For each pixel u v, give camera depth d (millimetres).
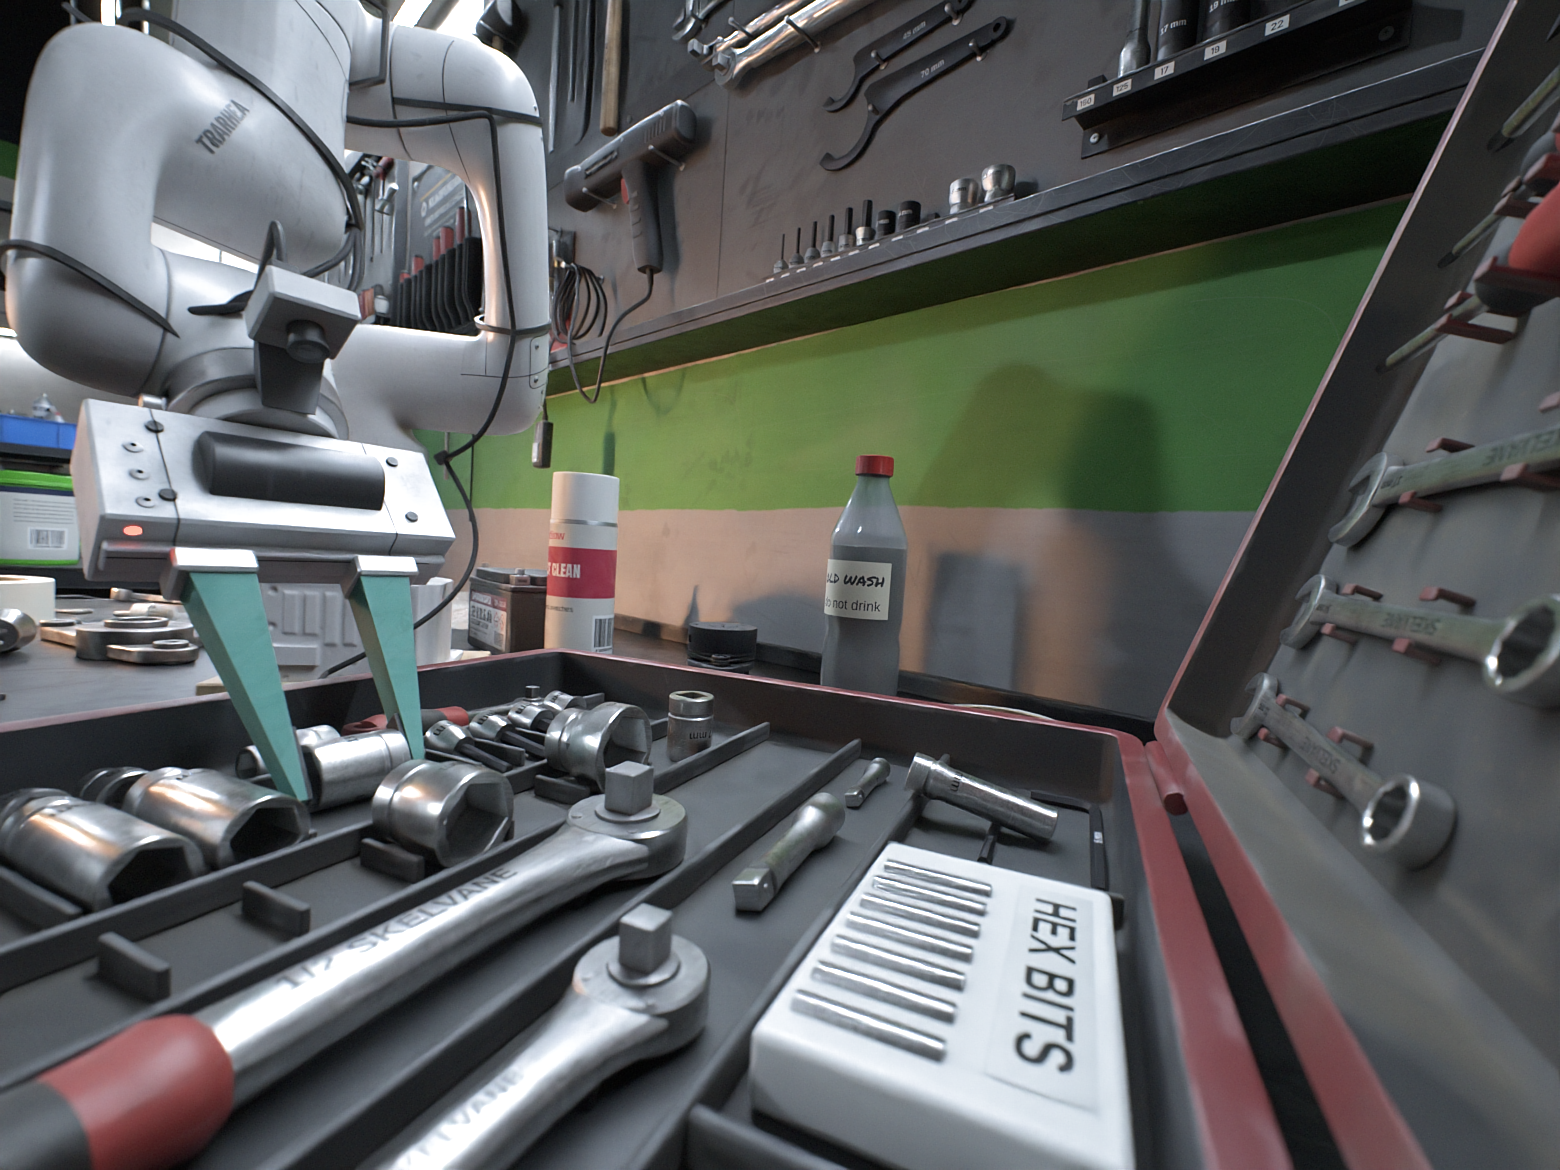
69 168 295
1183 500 562
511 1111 120
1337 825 192
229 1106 123
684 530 1024
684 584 1024
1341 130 417
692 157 977
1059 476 633
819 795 283
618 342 975
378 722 341
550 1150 129
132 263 309
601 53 1147
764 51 834
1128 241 558
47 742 251
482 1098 122
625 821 237
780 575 884
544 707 414
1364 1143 88
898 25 732
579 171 1098
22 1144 101
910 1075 130
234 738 307
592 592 651
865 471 553
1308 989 115
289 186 362
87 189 298
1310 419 311
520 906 190
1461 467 197
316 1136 117
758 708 430
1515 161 280
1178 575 565
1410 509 238
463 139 471
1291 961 124
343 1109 122
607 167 1039
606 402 1175
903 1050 136
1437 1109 91
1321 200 481
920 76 705
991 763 373
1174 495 567
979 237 584
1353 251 488
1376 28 460
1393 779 159
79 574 1504
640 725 326
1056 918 192
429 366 542
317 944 173
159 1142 113
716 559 973
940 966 162
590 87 1149
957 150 683
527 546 1381
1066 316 629
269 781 280
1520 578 161
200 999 150
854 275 678
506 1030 154
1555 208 162
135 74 310
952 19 685
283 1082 141
